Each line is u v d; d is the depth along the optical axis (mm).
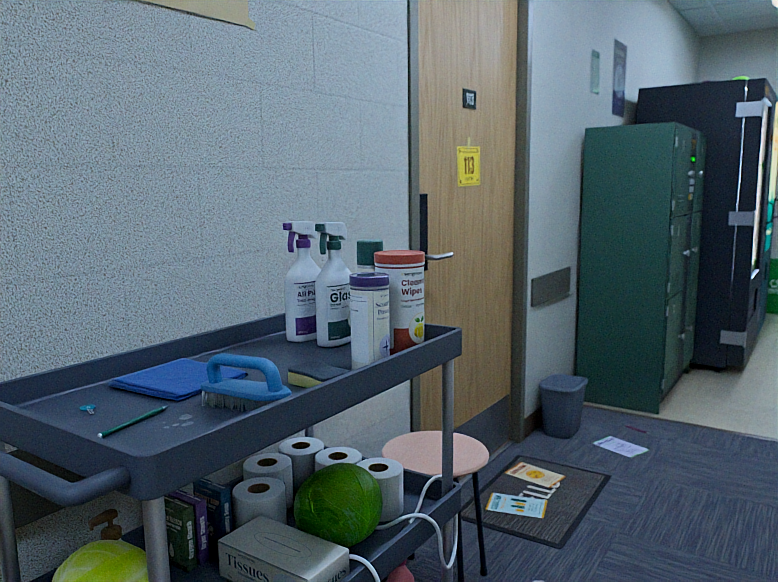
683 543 2210
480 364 2763
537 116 2964
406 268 1270
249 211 1538
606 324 3524
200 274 1432
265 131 1560
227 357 1032
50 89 1126
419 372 1241
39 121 1115
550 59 3040
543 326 3247
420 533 1296
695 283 3989
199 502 1214
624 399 3526
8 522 1031
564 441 3101
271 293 1622
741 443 3044
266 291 1606
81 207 1191
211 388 1035
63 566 981
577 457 2918
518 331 3001
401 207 2082
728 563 2090
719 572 2043
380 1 1900
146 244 1312
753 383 3939
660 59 4878
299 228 1441
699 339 4166
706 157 3995
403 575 1418
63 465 845
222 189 1464
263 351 1392
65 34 1140
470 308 2641
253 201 1546
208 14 1387
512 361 3041
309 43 1663
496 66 2661
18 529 1141
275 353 1374
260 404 1027
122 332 1282
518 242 2939
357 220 1893
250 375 1216
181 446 783
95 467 800
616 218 3415
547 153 3105
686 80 5765
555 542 2217
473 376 2716
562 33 3142
